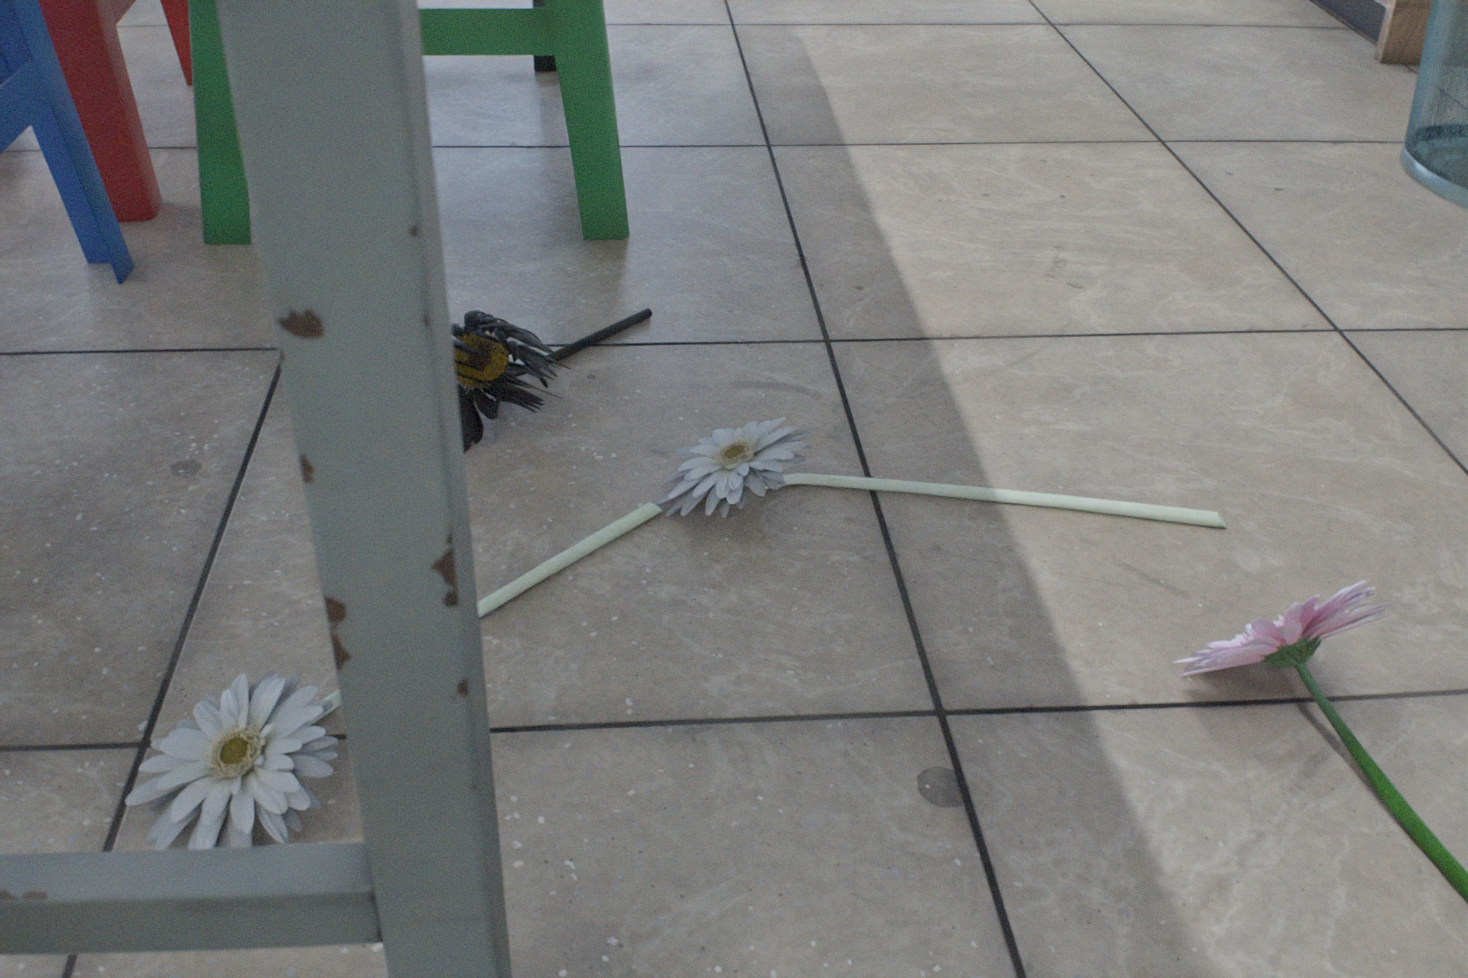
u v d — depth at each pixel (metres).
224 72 1.080
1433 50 1.272
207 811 0.615
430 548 0.309
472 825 0.361
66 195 1.073
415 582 0.314
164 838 0.622
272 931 0.389
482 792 0.358
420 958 0.390
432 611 0.319
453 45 1.087
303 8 0.241
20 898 0.376
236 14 0.241
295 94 0.249
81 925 0.382
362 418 0.289
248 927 0.387
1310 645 0.687
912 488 0.868
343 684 0.330
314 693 0.650
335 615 0.318
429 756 0.346
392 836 0.361
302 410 0.287
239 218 1.137
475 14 1.077
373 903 0.386
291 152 0.255
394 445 0.293
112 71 1.124
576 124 1.125
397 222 0.265
